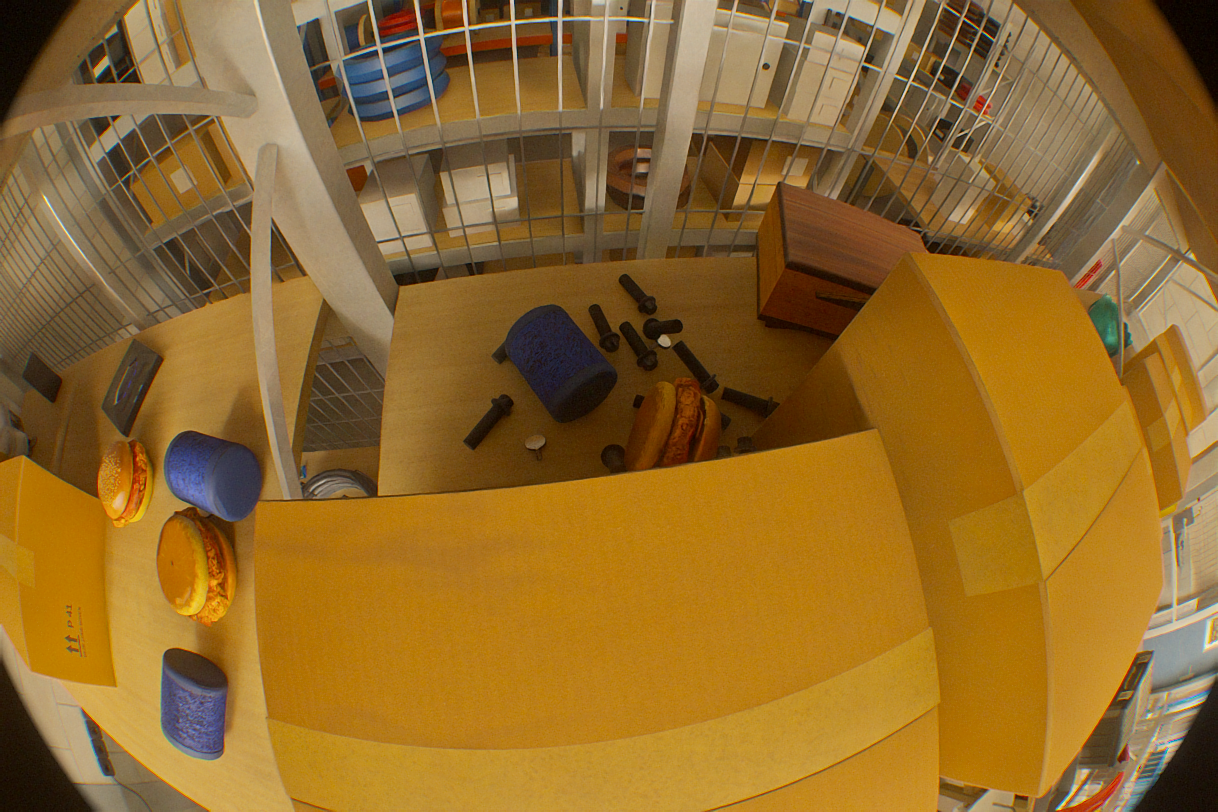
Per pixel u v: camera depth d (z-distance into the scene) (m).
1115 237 0.457
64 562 0.142
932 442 0.202
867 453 0.205
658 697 0.147
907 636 0.158
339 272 0.420
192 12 0.093
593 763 0.131
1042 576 0.114
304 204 0.324
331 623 0.148
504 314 0.526
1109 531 0.120
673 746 0.136
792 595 0.170
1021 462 0.141
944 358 0.186
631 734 0.139
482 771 0.124
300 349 0.417
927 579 0.202
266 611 0.143
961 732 0.138
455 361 0.490
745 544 0.181
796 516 0.188
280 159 0.269
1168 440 0.223
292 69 0.213
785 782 0.125
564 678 0.150
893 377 0.232
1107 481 0.137
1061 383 0.170
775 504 0.191
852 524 0.187
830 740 0.134
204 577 0.229
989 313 0.187
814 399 0.329
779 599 0.169
